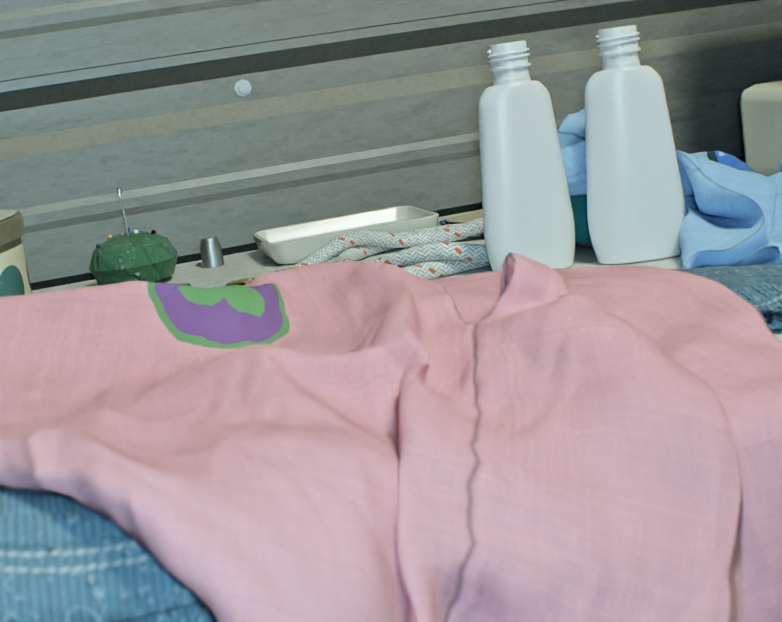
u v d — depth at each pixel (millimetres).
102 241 966
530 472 391
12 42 927
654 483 396
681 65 1063
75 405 468
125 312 535
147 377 503
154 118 977
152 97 977
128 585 336
